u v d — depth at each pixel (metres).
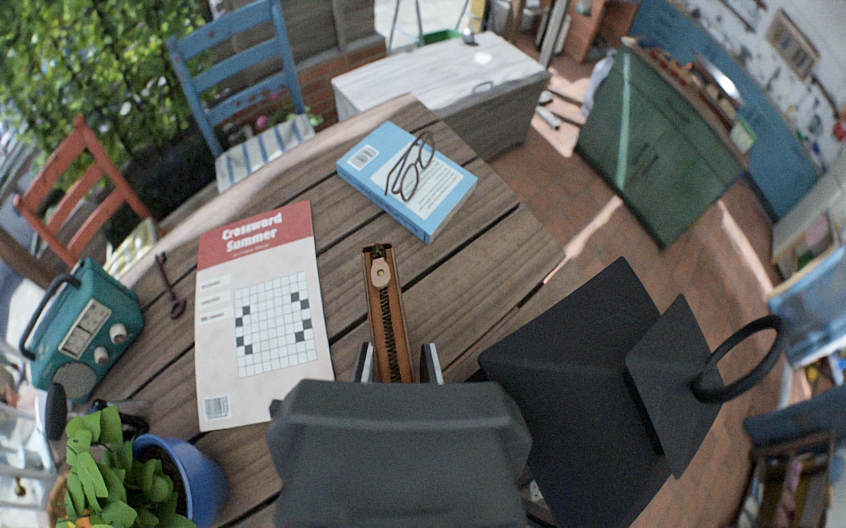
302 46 1.169
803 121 1.043
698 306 1.253
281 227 0.435
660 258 1.365
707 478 0.853
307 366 0.355
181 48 0.540
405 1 2.544
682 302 0.123
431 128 0.549
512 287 0.421
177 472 0.208
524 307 0.409
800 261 1.087
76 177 0.615
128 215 0.824
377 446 0.098
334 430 0.103
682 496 0.837
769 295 1.301
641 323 0.145
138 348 0.341
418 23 1.515
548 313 0.183
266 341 0.363
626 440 0.119
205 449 0.300
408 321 0.393
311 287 0.398
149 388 0.319
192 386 0.331
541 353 0.157
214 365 0.342
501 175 1.506
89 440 0.131
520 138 1.548
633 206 1.455
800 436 0.533
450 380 0.364
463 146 0.532
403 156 0.445
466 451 0.098
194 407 0.320
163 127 0.852
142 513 0.142
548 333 0.168
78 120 0.387
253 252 0.415
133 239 0.666
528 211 0.479
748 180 1.851
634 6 1.958
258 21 0.632
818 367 0.847
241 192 0.469
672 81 0.870
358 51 1.308
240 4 1.763
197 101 0.672
